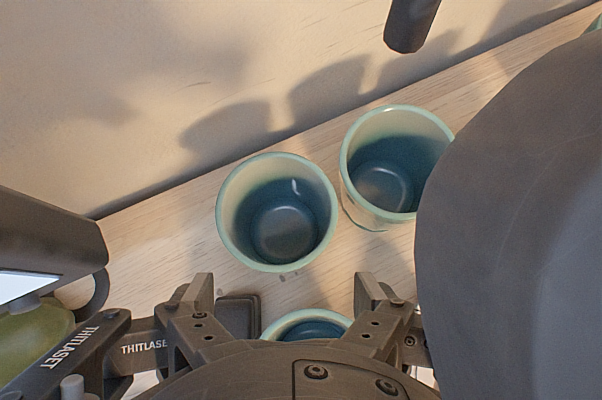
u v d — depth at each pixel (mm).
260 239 378
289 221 381
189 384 70
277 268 279
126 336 146
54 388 108
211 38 263
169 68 272
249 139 424
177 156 391
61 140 295
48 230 152
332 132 420
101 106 279
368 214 298
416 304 332
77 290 392
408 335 155
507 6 401
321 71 360
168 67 271
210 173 413
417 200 360
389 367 75
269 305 385
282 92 365
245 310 339
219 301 346
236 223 326
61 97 256
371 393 64
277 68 327
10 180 314
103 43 231
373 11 312
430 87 428
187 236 400
